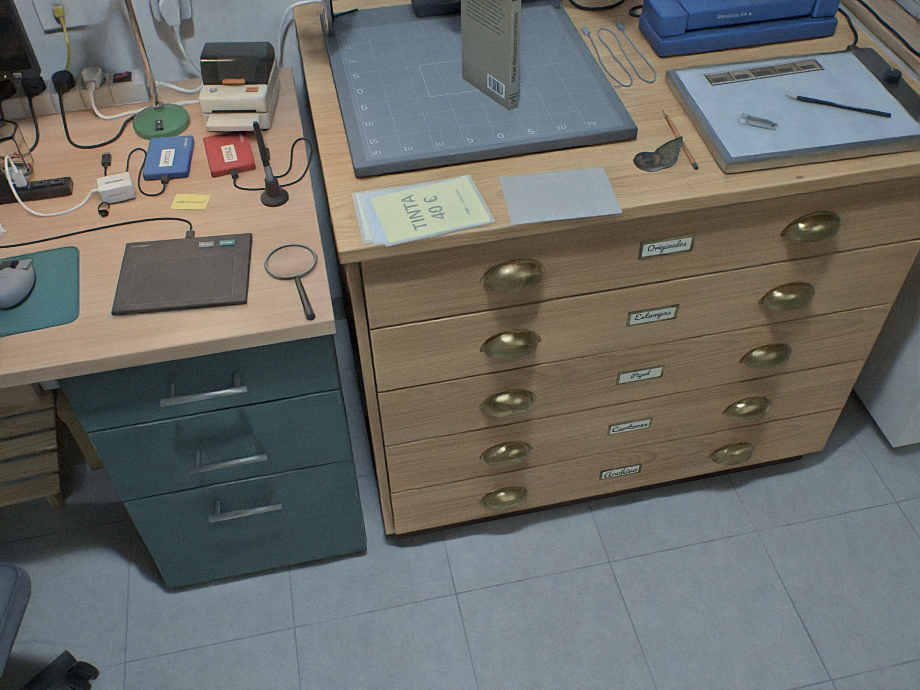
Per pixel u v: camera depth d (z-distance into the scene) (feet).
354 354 6.484
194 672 5.649
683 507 6.419
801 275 4.910
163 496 5.185
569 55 4.969
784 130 4.465
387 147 4.398
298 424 4.976
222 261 4.563
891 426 6.483
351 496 5.594
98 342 4.233
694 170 4.377
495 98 4.651
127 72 5.577
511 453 5.446
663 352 5.144
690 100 4.669
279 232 4.762
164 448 4.879
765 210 4.482
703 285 4.794
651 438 5.772
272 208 4.901
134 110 5.549
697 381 5.423
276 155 5.237
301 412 4.907
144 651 5.747
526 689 5.545
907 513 6.359
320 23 5.434
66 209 4.921
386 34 5.158
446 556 6.180
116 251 4.677
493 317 4.622
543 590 5.996
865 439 6.804
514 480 5.784
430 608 5.920
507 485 5.809
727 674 5.591
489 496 5.827
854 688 5.520
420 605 5.935
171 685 5.595
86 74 5.484
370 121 4.555
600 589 5.995
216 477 5.162
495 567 6.117
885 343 6.387
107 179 4.939
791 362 5.491
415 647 5.739
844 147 4.367
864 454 6.710
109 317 4.346
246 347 4.319
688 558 6.142
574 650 5.711
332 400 4.890
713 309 4.959
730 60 5.072
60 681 5.622
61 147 5.323
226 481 5.210
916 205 4.697
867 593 5.948
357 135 4.474
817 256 4.834
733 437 5.978
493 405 5.084
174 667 5.673
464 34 4.614
